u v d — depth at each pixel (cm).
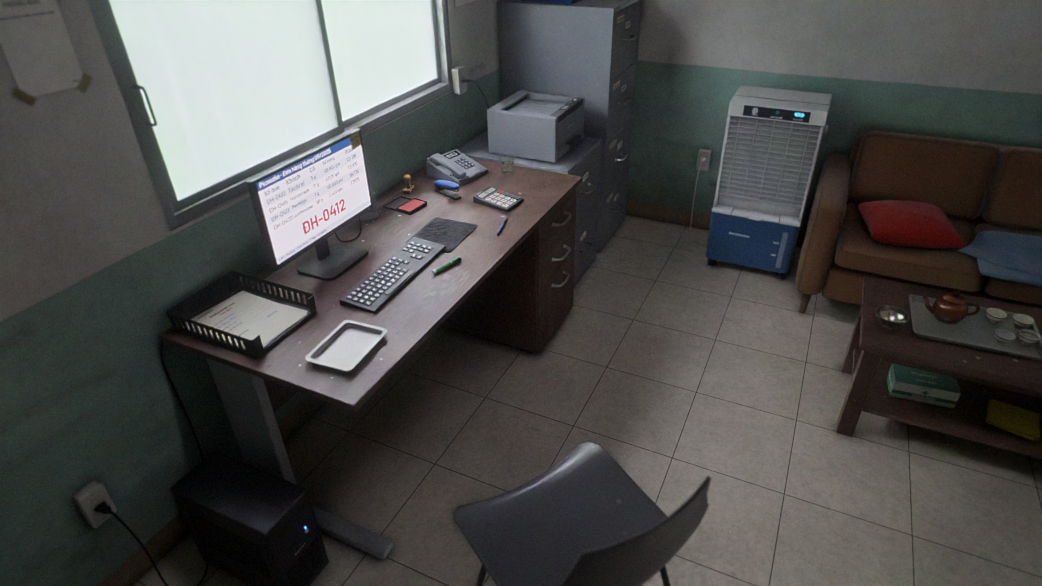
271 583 188.5
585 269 351.5
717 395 267.6
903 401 242.6
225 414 218.5
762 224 327.8
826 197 289.1
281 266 198.7
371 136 256.1
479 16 310.7
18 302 151.7
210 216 195.0
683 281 343.2
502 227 239.8
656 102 366.4
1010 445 223.2
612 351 293.6
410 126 278.7
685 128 366.6
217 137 194.1
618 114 342.9
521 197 263.7
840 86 321.8
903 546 206.4
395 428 254.6
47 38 144.8
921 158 297.7
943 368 214.9
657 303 326.0
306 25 216.1
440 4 281.8
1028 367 210.8
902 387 241.4
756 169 318.7
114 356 176.7
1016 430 227.4
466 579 199.2
